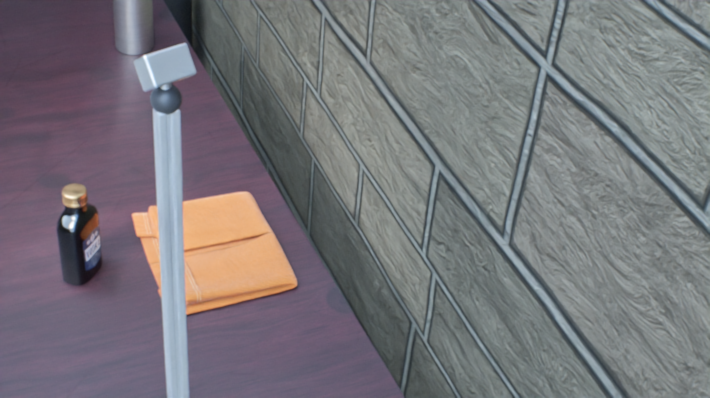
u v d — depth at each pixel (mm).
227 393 1253
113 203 1522
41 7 1976
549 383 1270
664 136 979
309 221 2069
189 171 1600
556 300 1220
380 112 1626
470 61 1318
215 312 1361
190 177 1588
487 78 1284
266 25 2114
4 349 1274
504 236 1314
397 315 1709
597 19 1046
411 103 1510
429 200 1510
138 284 1390
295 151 2075
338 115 1806
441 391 1591
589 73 1077
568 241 1173
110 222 1487
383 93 1601
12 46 1852
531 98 1194
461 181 1402
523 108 1215
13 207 1493
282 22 2011
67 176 1563
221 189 1572
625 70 1018
